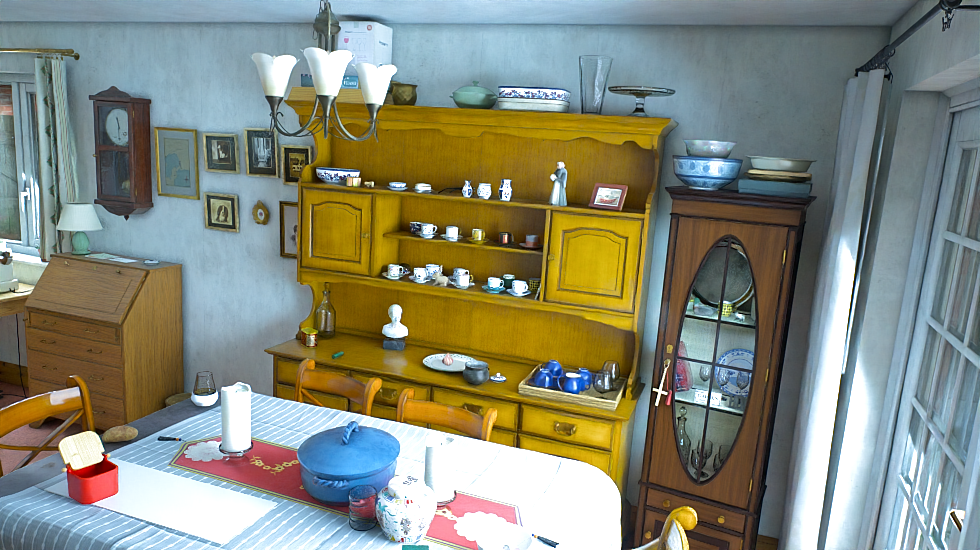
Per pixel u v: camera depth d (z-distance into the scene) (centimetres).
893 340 250.0
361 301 377.0
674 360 290.6
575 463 240.0
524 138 331.8
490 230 345.1
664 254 320.1
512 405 305.3
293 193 383.6
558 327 340.9
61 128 418.9
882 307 249.6
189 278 418.2
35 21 426.9
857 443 259.6
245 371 414.7
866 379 255.1
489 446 249.9
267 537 186.8
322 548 183.5
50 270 411.4
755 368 275.8
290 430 255.1
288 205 382.9
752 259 270.8
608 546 211.6
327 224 346.1
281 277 395.2
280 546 183.1
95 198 433.9
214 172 399.6
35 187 471.1
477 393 309.7
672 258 285.3
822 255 277.9
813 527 257.1
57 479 209.5
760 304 271.8
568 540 193.6
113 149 405.4
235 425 221.3
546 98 296.1
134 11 363.5
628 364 331.8
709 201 274.7
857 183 231.1
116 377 388.7
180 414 263.1
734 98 299.6
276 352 342.5
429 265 353.4
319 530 191.8
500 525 185.9
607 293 303.9
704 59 301.3
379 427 262.1
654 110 311.7
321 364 338.4
